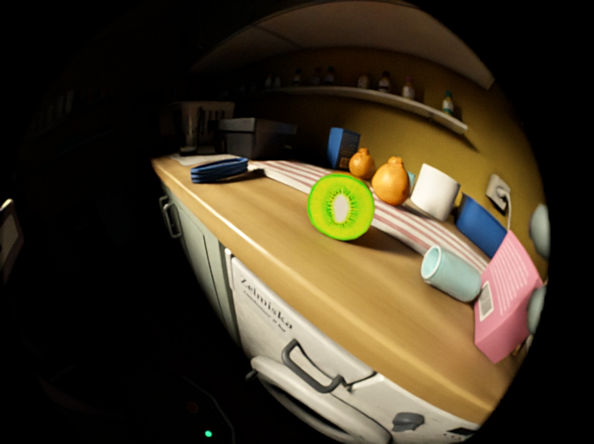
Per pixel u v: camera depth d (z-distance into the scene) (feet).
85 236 2.926
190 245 1.304
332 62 1.280
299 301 0.355
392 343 0.216
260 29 0.862
